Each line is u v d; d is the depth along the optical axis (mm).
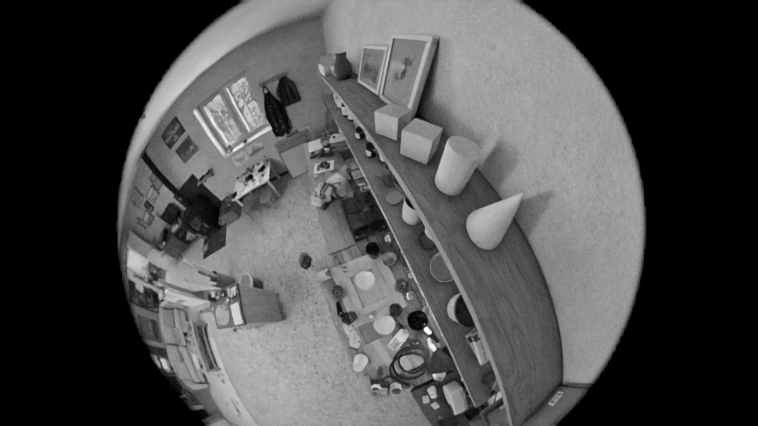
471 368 401
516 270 260
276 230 2217
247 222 2298
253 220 2308
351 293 996
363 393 1272
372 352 840
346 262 1105
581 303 124
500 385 160
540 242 249
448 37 186
